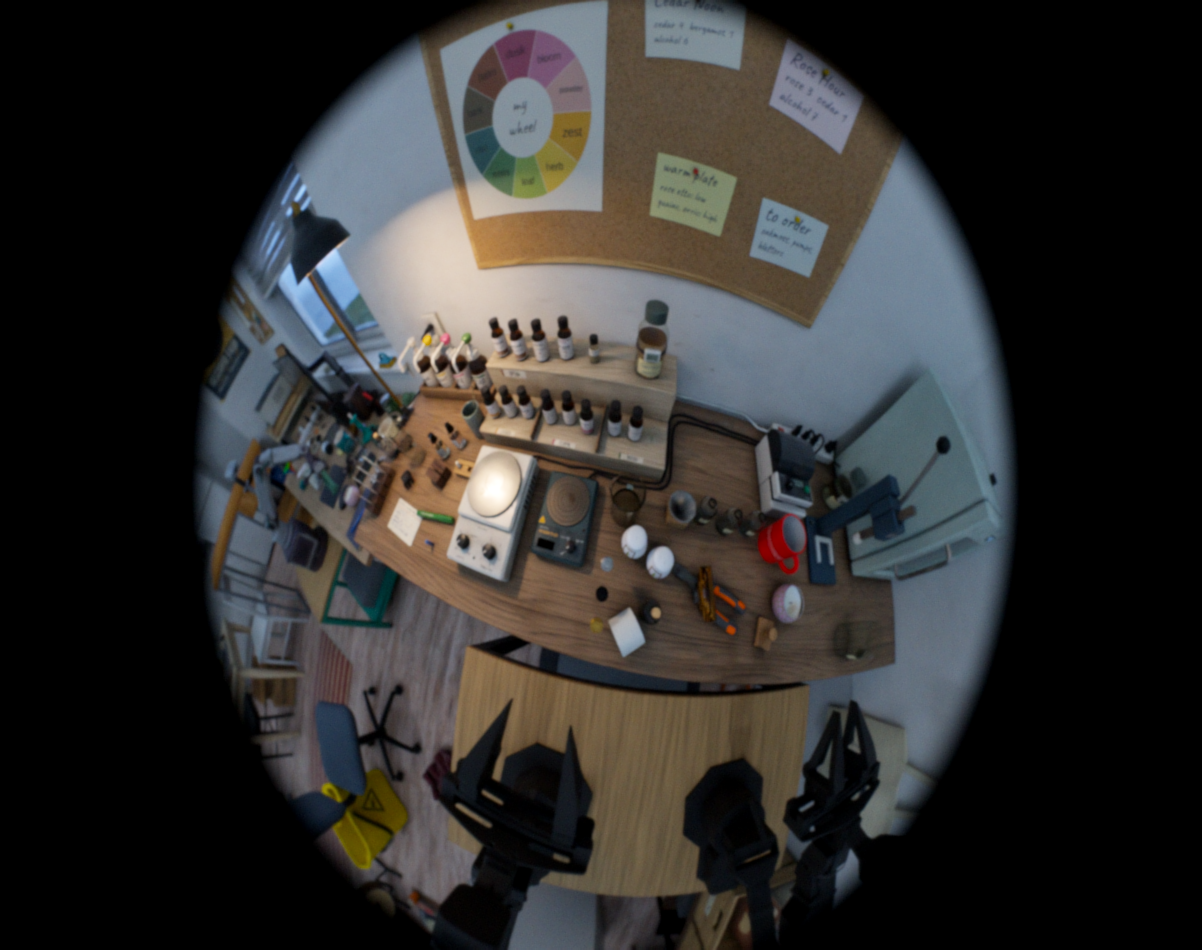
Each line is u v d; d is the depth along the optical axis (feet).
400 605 3.943
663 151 0.707
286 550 1.704
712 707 1.261
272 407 2.264
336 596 3.782
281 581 3.545
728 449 1.939
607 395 1.754
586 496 1.666
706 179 0.762
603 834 0.921
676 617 1.448
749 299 1.219
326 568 2.332
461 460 1.828
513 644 2.057
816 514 1.702
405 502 1.732
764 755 1.073
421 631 3.791
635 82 0.452
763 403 1.902
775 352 1.472
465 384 2.042
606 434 1.782
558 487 1.689
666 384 1.614
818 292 0.965
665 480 1.822
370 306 1.648
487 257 1.319
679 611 1.462
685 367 1.875
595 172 0.851
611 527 1.682
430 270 1.408
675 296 1.409
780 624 1.384
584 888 0.708
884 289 0.694
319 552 2.281
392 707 3.063
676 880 0.715
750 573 1.540
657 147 0.697
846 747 0.405
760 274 1.063
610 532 1.668
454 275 1.466
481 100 0.486
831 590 1.439
